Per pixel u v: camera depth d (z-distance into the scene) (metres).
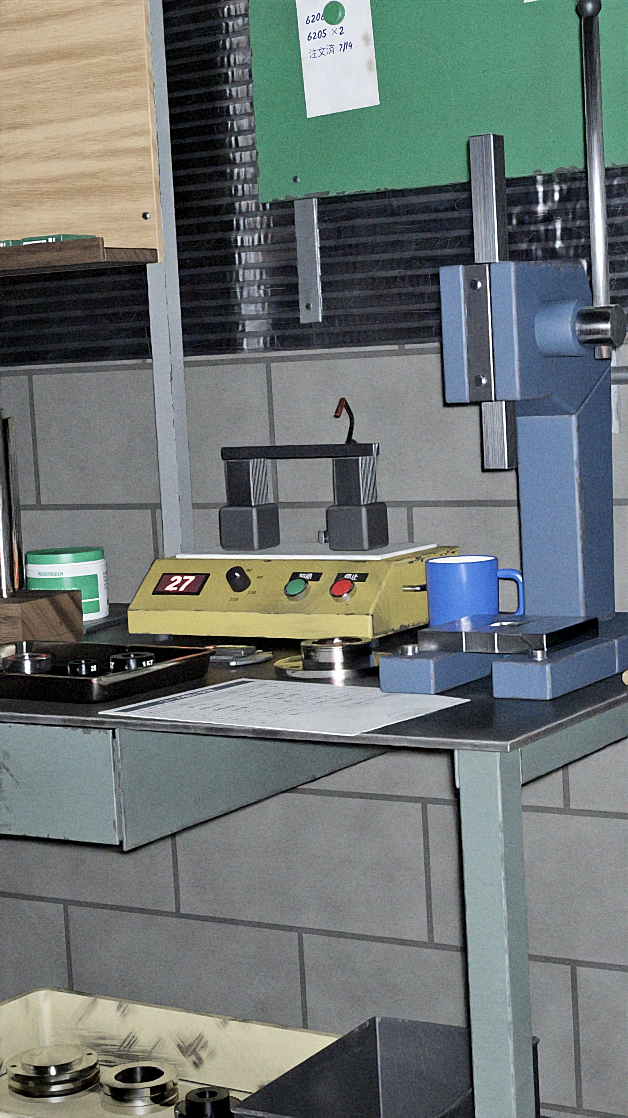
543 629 2.010
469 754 1.792
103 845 3.030
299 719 1.908
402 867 2.763
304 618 2.361
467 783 1.796
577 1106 2.663
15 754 2.066
